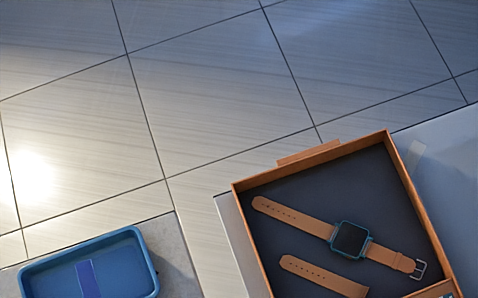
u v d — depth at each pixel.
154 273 0.754
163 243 0.794
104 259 0.789
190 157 1.697
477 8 1.810
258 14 1.862
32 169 1.725
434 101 1.700
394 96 1.716
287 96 1.744
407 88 1.723
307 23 1.834
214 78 1.787
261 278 0.766
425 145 0.816
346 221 0.769
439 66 1.742
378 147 0.816
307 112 1.720
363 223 0.778
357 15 1.832
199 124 1.734
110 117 1.768
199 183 1.665
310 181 0.806
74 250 0.774
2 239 1.648
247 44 1.823
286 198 0.800
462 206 0.778
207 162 1.687
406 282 0.743
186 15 1.883
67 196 1.682
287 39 1.818
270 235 0.783
